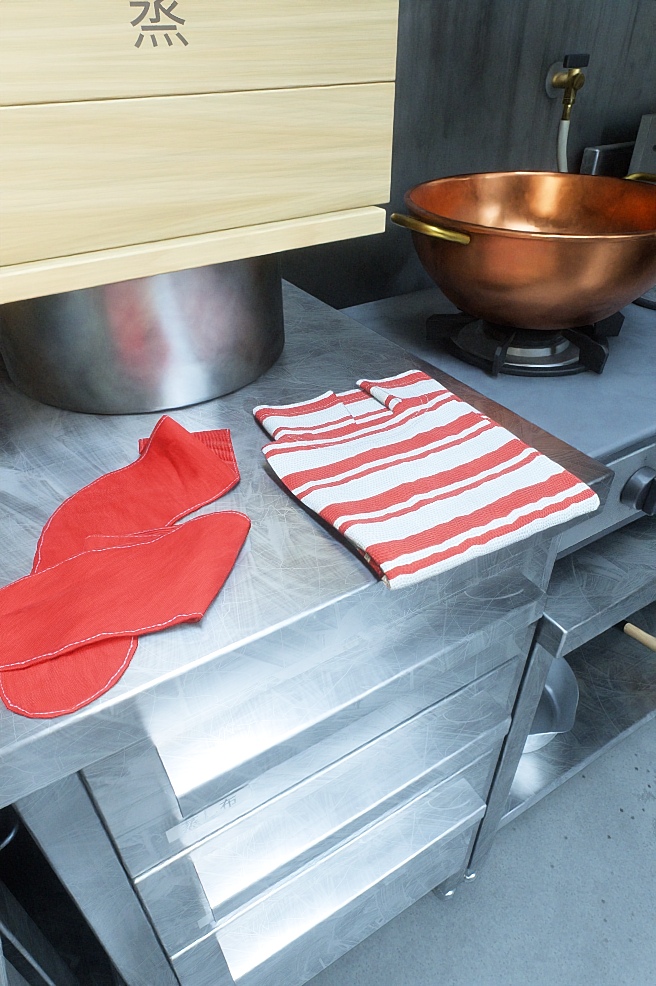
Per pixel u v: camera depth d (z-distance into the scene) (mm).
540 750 952
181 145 411
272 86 422
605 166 1077
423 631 413
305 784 468
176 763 341
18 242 389
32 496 437
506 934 906
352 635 382
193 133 411
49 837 371
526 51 927
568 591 603
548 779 916
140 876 417
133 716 315
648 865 977
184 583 348
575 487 420
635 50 1032
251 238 453
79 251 410
